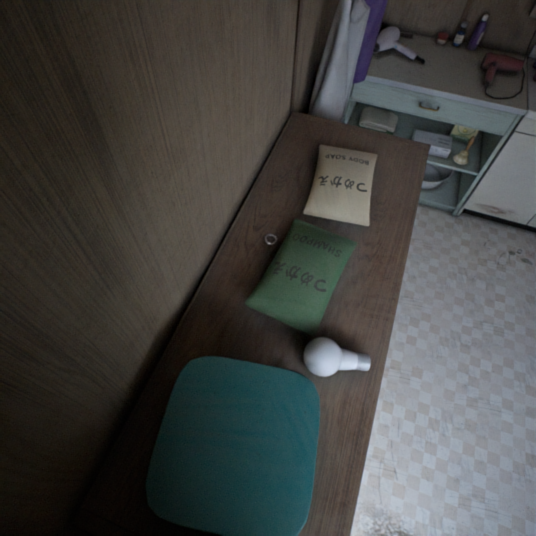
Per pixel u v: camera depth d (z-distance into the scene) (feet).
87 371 1.403
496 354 6.300
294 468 1.515
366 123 7.260
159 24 1.186
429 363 6.196
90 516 1.621
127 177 1.271
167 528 1.604
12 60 0.774
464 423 5.709
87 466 1.635
